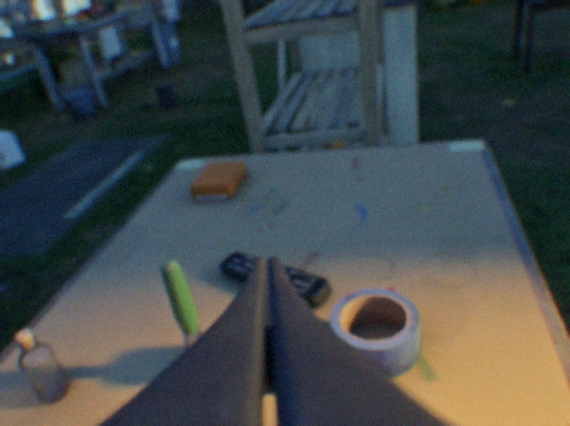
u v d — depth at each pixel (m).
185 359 0.090
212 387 0.080
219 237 0.876
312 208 0.914
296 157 1.145
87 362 0.644
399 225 0.814
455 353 0.558
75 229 2.627
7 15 6.760
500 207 0.812
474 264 0.692
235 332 0.103
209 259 0.817
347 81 1.738
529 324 0.578
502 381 0.515
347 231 0.824
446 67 4.275
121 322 0.706
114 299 0.760
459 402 0.501
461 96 3.541
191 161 1.233
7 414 0.586
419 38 5.517
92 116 4.714
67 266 2.298
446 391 0.515
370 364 0.088
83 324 0.717
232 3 1.207
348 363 0.088
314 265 0.753
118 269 0.835
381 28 1.835
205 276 0.775
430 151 1.053
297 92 1.717
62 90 5.004
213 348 0.095
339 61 2.322
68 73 5.013
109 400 0.580
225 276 0.766
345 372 0.084
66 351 0.670
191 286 0.757
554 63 3.847
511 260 0.687
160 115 4.420
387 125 2.025
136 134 4.014
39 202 3.059
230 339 0.099
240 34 1.242
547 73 3.610
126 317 0.715
